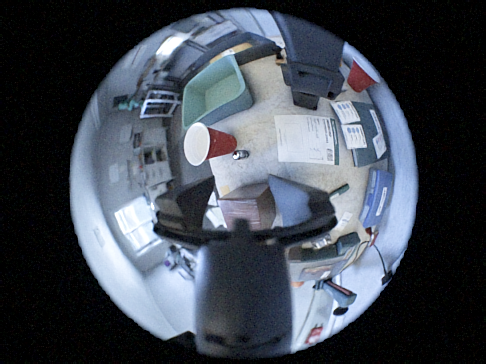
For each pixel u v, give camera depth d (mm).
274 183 112
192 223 77
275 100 156
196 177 1517
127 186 1032
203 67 167
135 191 1286
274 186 113
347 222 135
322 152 149
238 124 216
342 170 132
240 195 180
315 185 176
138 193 1366
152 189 1434
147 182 1301
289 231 53
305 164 176
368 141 52
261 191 171
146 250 1102
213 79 164
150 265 966
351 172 118
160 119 1802
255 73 138
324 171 158
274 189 114
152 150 1559
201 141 197
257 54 79
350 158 112
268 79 136
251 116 196
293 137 171
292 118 157
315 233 61
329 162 146
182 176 1753
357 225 114
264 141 203
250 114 195
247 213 162
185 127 189
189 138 169
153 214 1669
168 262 1290
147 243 1275
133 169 1242
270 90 149
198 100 208
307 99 95
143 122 1262
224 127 236
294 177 195
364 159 75
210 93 213
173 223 59
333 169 145
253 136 210
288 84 77
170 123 1608
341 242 130
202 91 206
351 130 78
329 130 123
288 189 83
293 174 195
